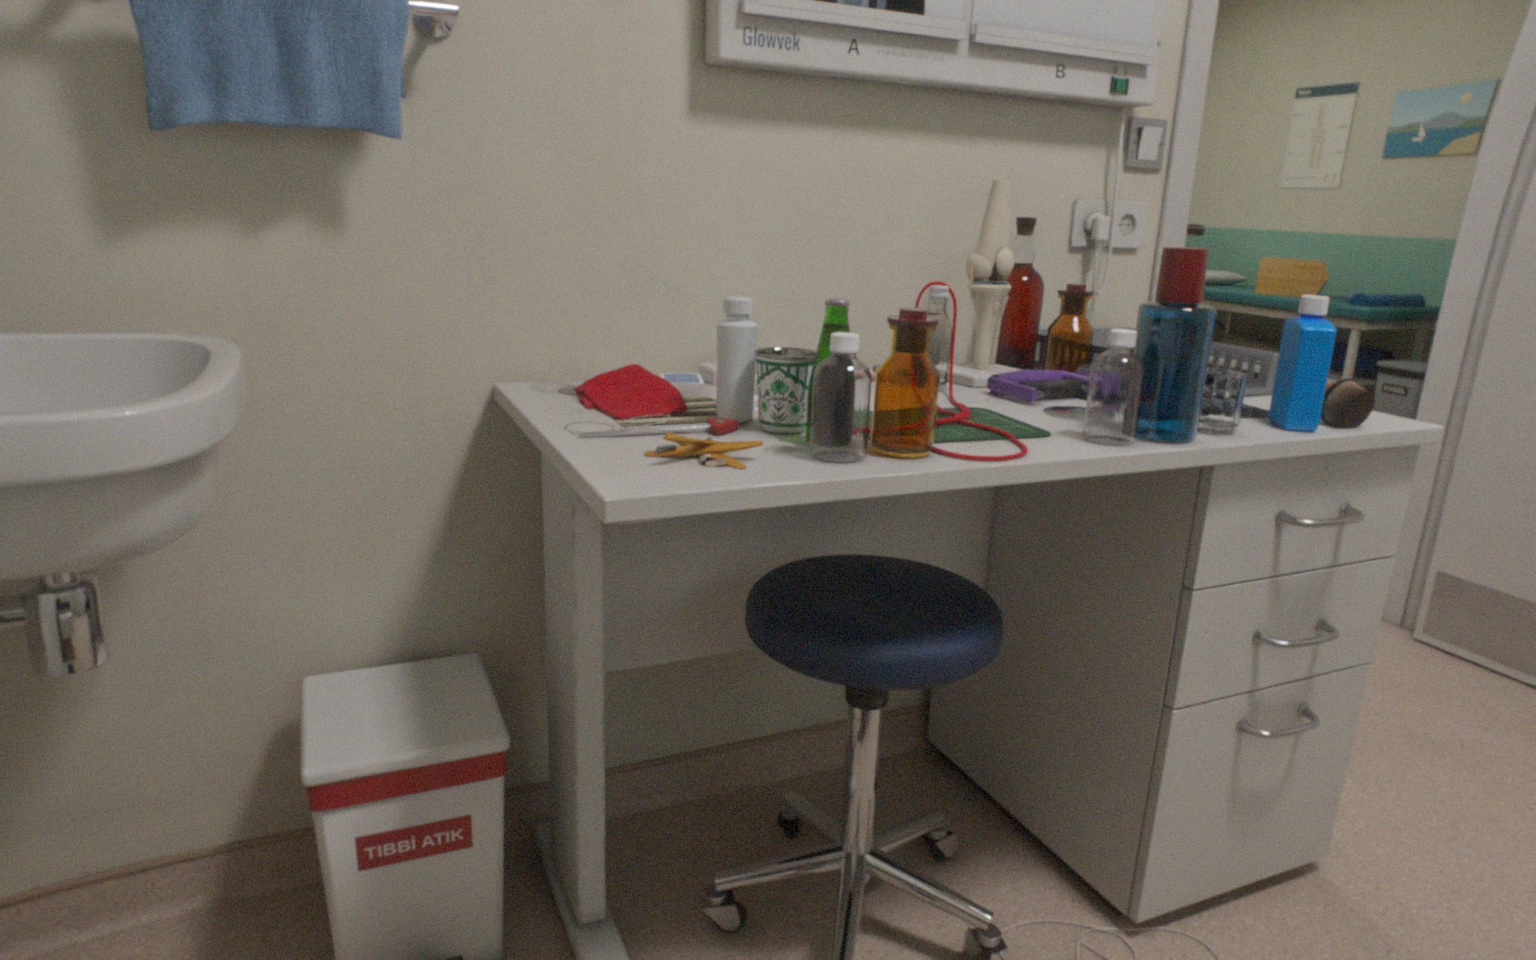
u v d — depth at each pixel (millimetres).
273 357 1282
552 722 1410
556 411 1234
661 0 1366
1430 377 2473
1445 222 5419
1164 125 1772
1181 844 1410
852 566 1401
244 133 1203
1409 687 2254
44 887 1338
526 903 1453
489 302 1376
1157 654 1339
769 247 1528
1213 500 1246
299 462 1329
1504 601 2313
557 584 1303
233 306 1248
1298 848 1541
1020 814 1645
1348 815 1752
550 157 1360
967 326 1721
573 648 1244
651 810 1687
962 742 1785
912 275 1647
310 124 1150
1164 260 1166
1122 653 1399
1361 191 5833
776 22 1380
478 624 1494
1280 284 5693
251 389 1281
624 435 1118
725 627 1488
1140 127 1751
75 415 728
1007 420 1277
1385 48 5652
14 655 1251
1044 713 1567
